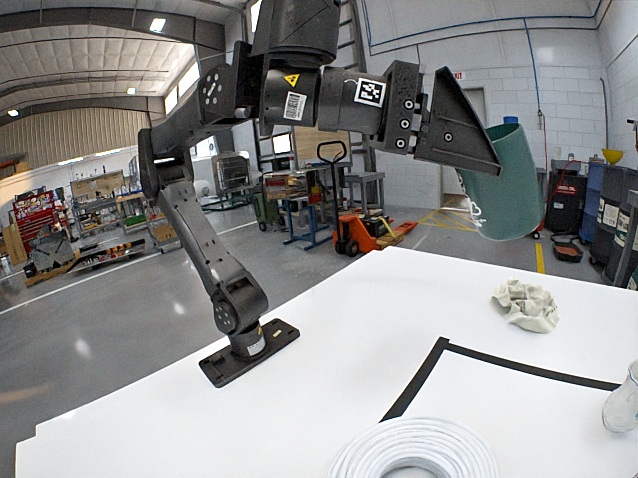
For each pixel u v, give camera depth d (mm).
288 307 551
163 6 4865
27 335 1247
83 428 197
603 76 1622
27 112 6757
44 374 913
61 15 2869
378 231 2798
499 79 2789
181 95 10715
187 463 196
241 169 7074
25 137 7117
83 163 9068
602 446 102
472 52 2890
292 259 2754
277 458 217
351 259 2601
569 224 2331
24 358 973
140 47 6783
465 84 3179
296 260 2717
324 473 196
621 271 872
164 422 251
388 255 763
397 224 3607
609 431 112
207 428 253
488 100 3031
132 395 288
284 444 237
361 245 2667
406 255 747
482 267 604
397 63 148
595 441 114
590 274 1491
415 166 4278
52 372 959
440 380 304
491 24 2478
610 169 1250
